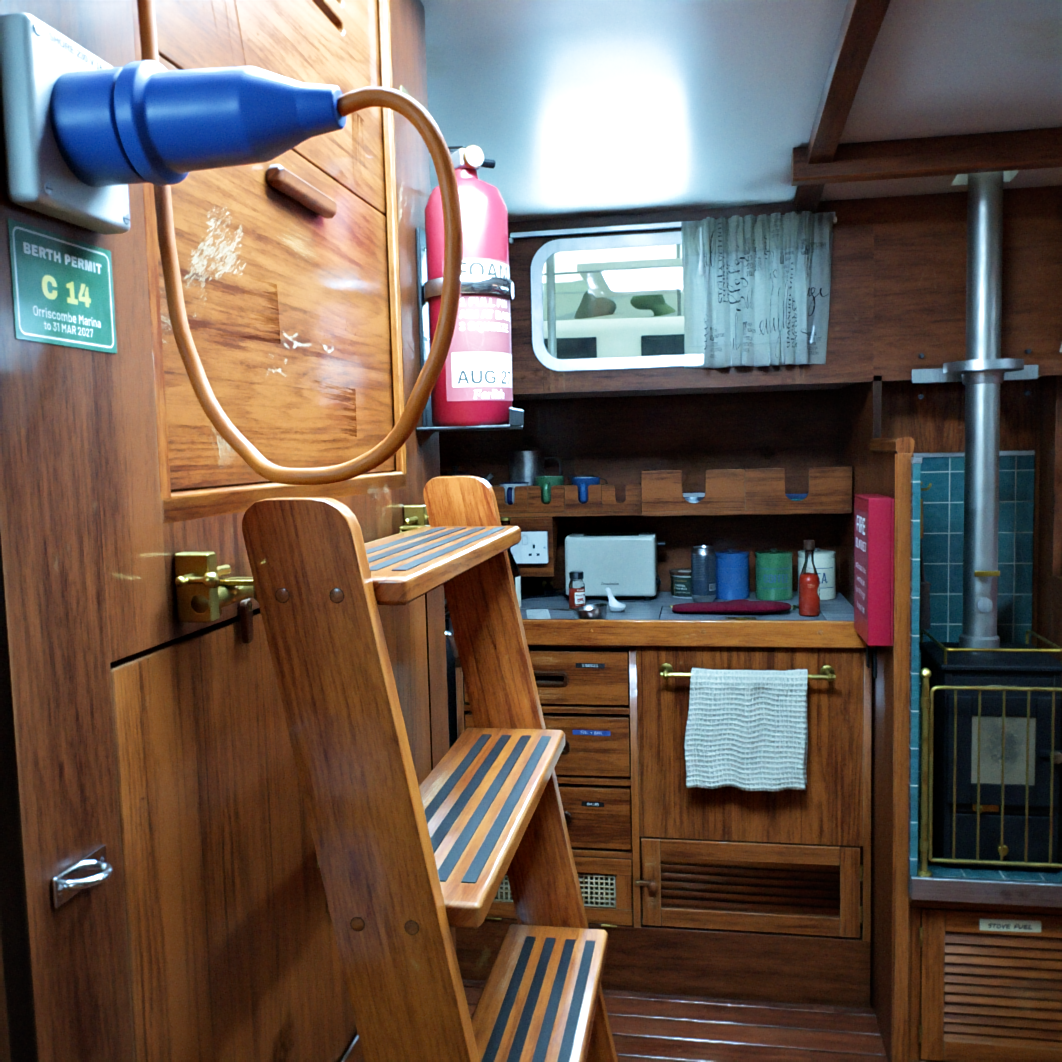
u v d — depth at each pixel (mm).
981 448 2066
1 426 531
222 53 806
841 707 2246
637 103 1694
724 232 2175
